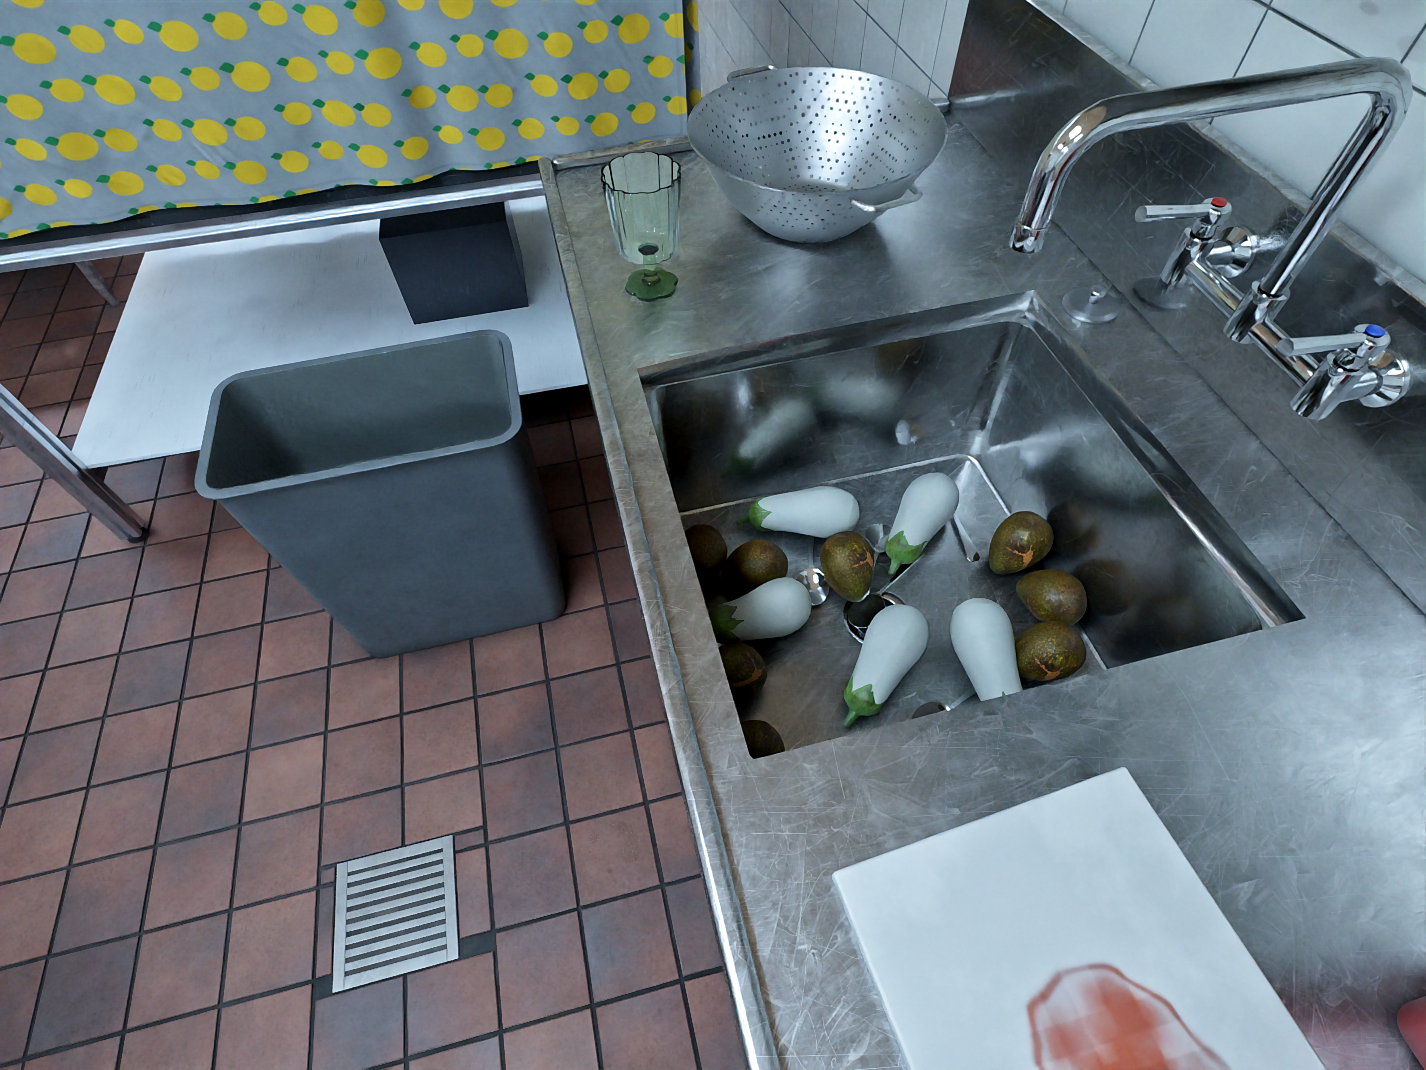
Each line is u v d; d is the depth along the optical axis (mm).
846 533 1026
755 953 530
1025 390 1022
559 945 1350
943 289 964
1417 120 616
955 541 1100
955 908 532
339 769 1550
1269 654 654
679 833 1458
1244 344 791
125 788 1537
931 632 1013
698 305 958
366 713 1621
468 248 1879
